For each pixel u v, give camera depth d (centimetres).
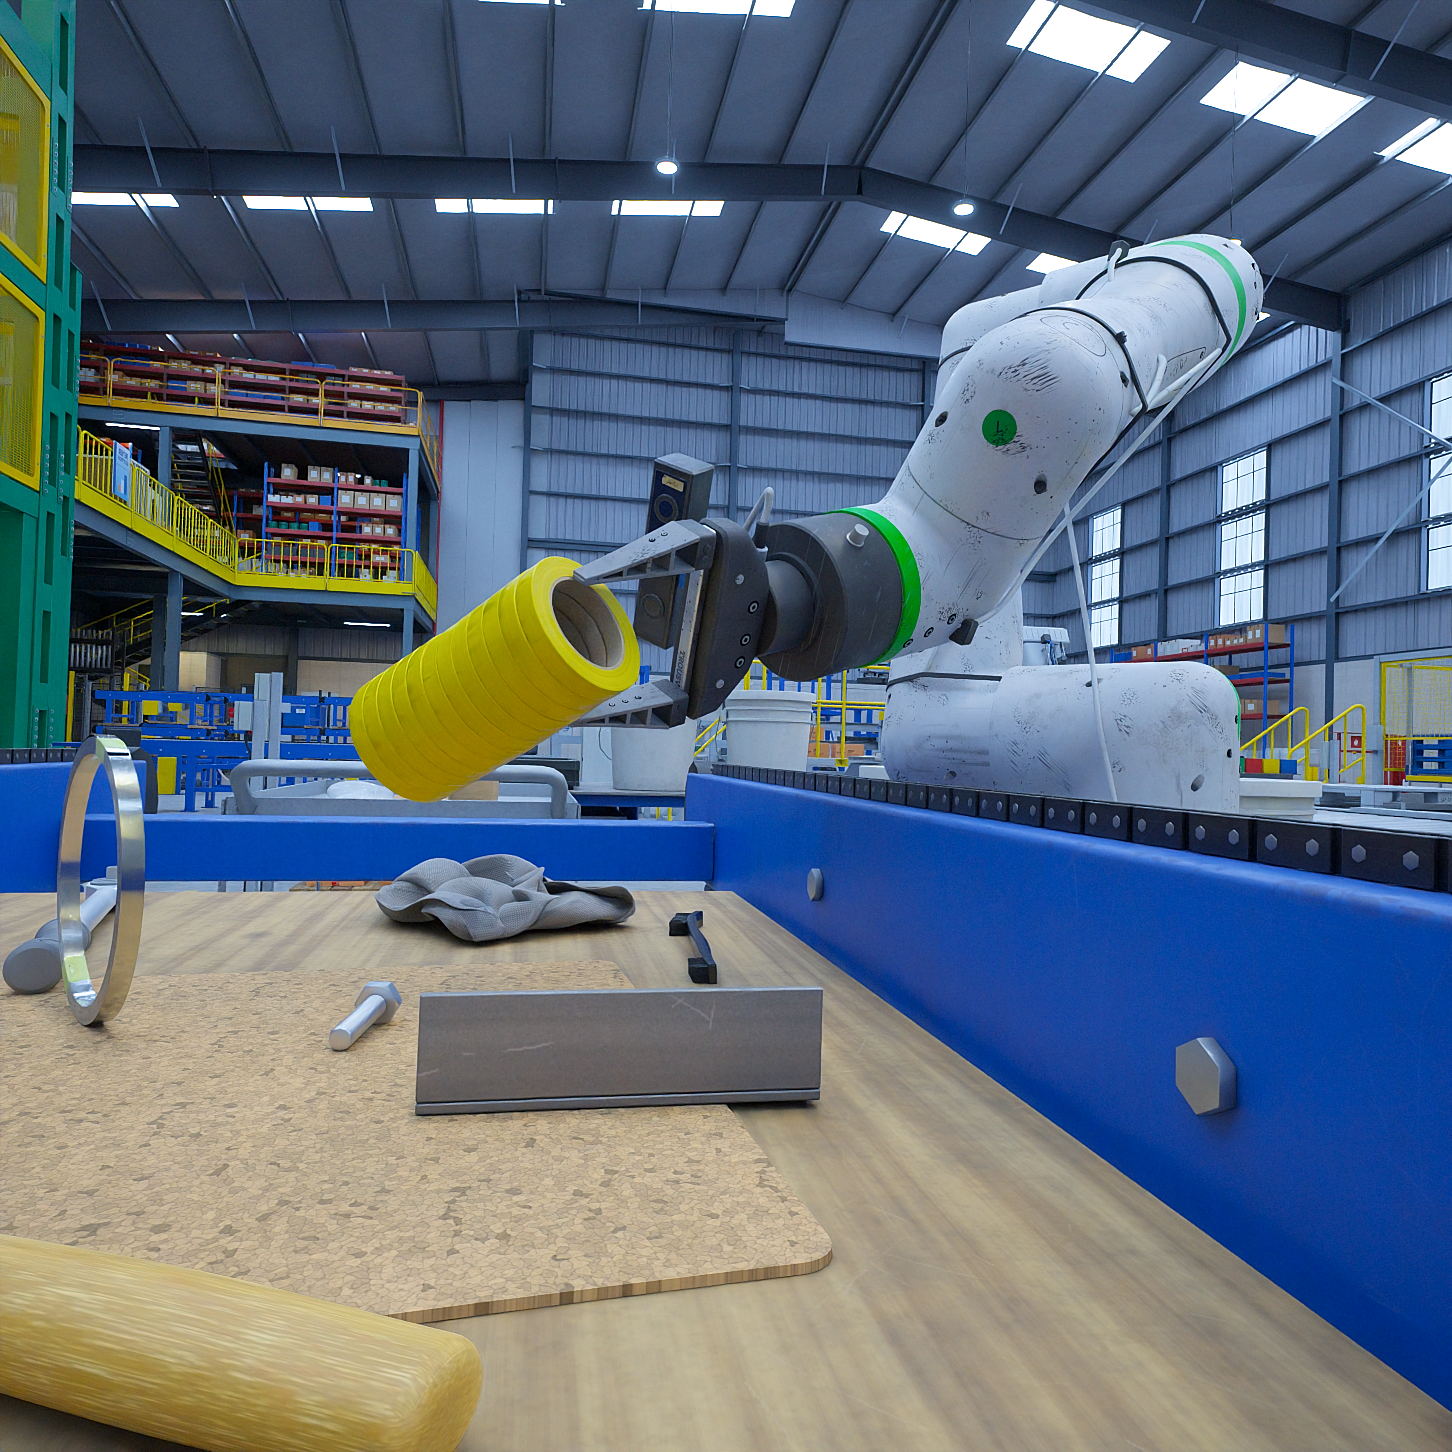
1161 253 79.8
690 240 2295.7
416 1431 16.7
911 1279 24.7
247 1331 18.2
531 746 52.4
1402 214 1939.2
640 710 56.8
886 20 1639.5
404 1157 30.4
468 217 2076.3
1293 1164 26.2
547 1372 20.7
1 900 76.6
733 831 97.3
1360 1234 24.2
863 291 2551.5
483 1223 26.3
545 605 47.5
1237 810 81.2
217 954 59.3
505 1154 30.7
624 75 1711.0
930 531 63.7
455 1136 32.1
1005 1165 31.8
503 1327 22.2
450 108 1757.2
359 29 1553.9
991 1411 19.9
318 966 56.7
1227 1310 23.9
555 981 53.3
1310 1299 25.6
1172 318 73.0
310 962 57.7
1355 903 24.6
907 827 53.0
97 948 60.3
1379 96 1568.0
